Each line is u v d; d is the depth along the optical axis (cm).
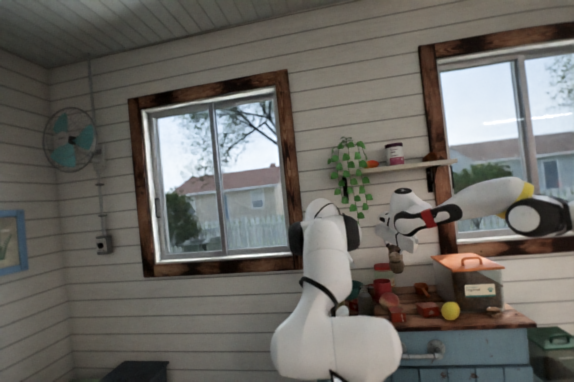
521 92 141.8
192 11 146.1
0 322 142.1
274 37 157.1
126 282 173.4
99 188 171.1
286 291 156.3
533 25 135.3
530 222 67.5
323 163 152.7
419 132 144.4
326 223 68.8
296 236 76.5
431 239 143.5
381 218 122.1
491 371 99.0
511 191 76.7
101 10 138.0
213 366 163.8
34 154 169.4
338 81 151.3
